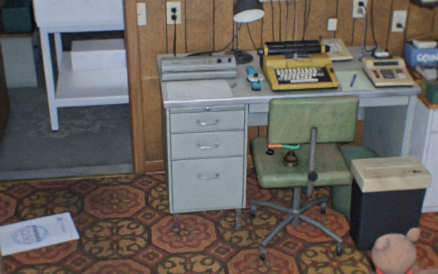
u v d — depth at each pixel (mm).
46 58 4227
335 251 3357
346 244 3408
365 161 3296
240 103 3164
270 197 3788
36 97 4955
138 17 3569
